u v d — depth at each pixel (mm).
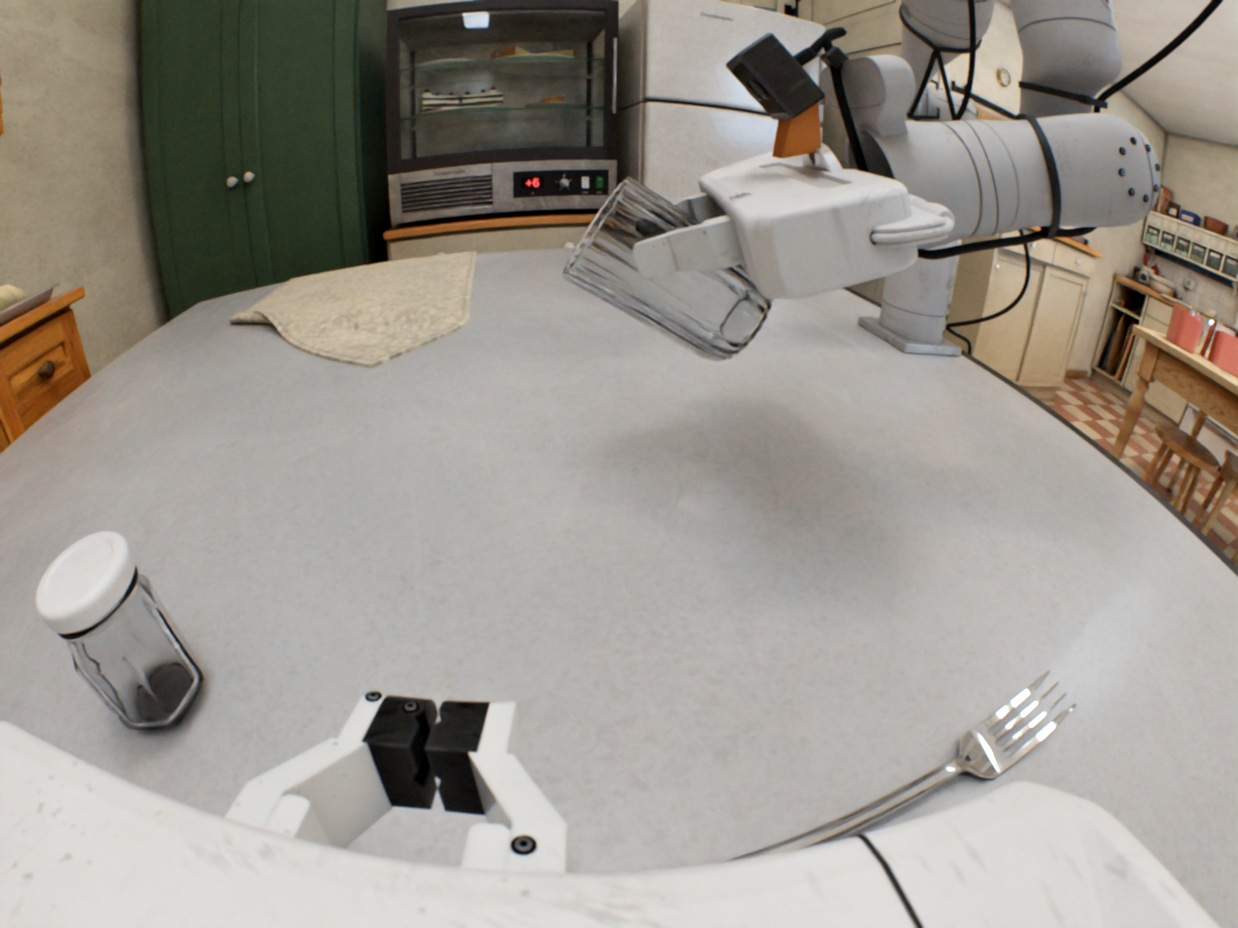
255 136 1103
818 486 322
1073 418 2214
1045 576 243
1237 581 207
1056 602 224
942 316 549
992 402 458
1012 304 478
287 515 288
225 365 525
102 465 335
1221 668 152
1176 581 221
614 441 364
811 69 1135
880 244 166
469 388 437
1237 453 1610
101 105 773
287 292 828
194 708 169
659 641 223
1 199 524
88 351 978
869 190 160
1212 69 810
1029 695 165
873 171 254
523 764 96
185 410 423
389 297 711
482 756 79
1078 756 144
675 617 234
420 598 240
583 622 232
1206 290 1889
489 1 1012
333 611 228
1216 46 665
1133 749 136
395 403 415
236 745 160
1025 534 277
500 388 436
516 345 525
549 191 1379
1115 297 2512
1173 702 148
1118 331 2564
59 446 369
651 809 158
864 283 1523
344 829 73
